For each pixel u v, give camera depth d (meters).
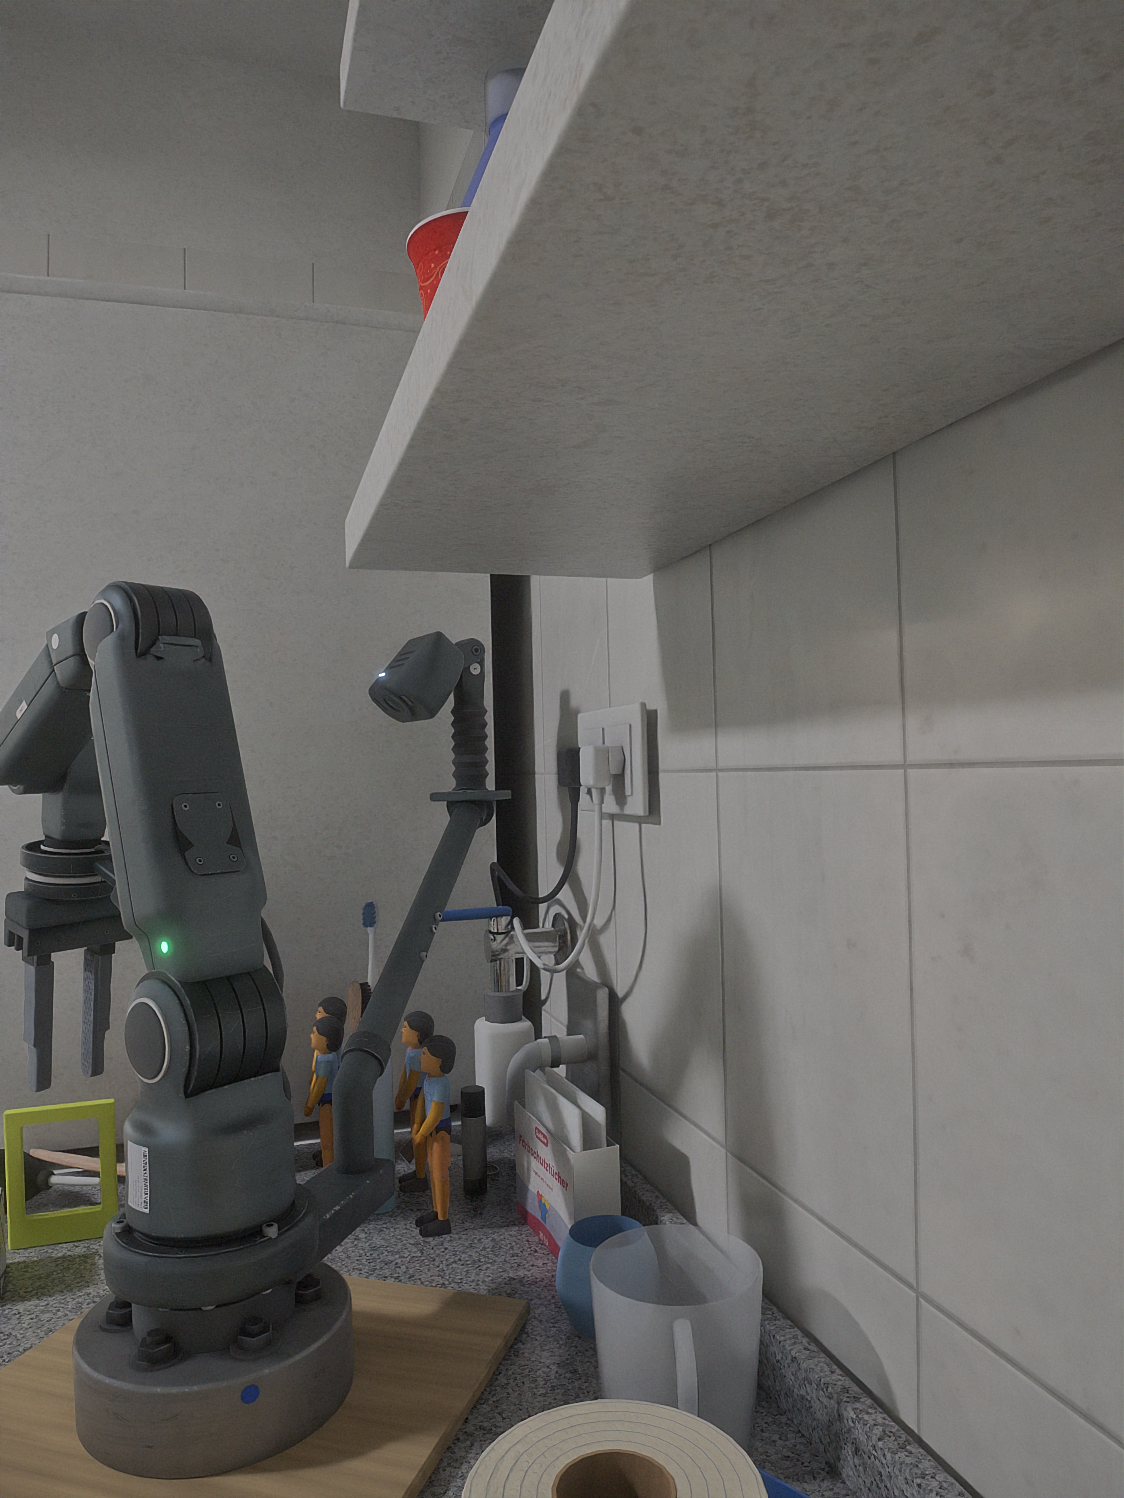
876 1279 0.499
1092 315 0.319
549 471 0.478
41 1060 0.727
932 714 0.454
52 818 0.721
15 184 1.497
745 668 0.623
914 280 0.294
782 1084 0.587
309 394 1.007
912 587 0.465
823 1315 0.546
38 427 0.929
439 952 1.032
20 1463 0.485
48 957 0.721
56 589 0.930
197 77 1.584
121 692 0.544
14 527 0.920
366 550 0.635
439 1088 0.754
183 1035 0.509
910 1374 0.473
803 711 0.559
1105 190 0.247
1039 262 0.284
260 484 0.990
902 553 0.472
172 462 0.965
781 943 0.586
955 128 0.222
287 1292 0.541
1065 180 0.243
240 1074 0.536
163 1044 0.511
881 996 0.494
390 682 0.878
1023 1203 0.402
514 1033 0.925
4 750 0.654
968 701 0.431
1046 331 0.331
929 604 0.454
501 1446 0.371
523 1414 0.540
